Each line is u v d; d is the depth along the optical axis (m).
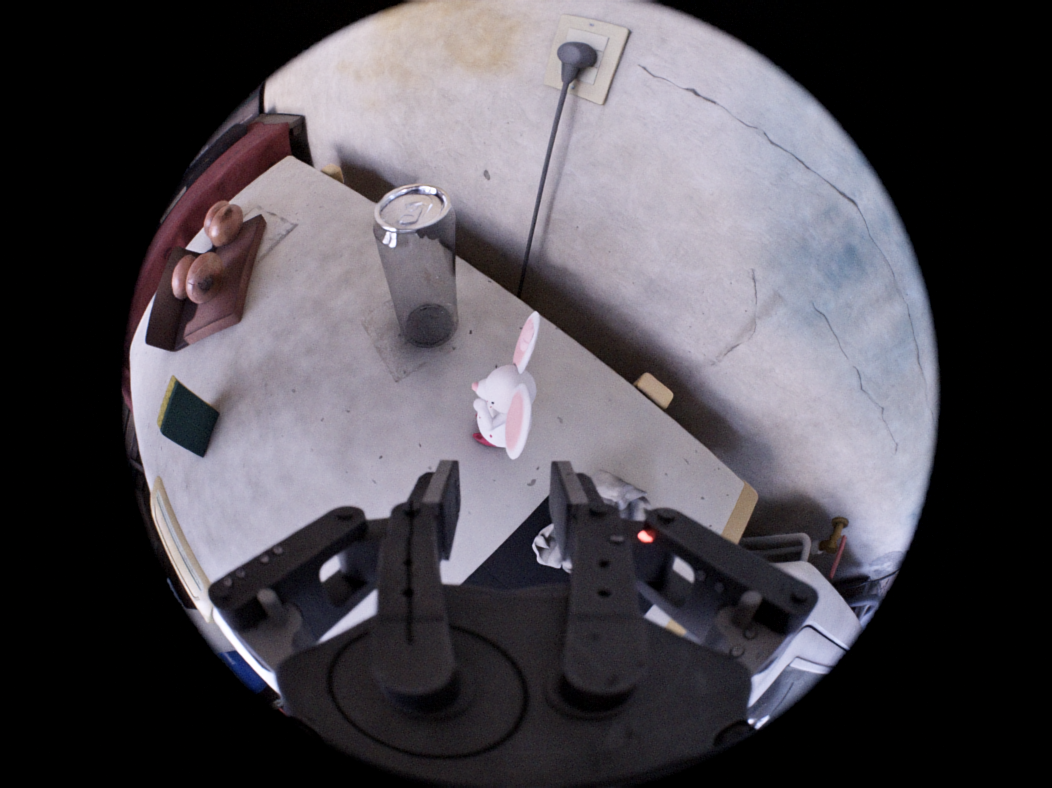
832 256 0.218
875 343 0.226
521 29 0.209
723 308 0.372
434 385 0.364
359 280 0.398
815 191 0.186
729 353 0.413
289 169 0.479
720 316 0.383
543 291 0.582
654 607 0.308
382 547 0.065
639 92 0.230
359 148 0.557
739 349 0.396
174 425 0.214
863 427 0.297
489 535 0.317
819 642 0.215
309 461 0.311
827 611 0.241
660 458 0.372
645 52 0.180
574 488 0.110
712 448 0.581
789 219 0.232
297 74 0.368
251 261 0.377
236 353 0.334
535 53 0.239
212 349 0.328
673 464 0.372
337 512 0.081
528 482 0.342
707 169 0.258
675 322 0.443
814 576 0.266
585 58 0.204
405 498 0.317
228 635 0.192
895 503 0.272
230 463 0.288
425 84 0.344
